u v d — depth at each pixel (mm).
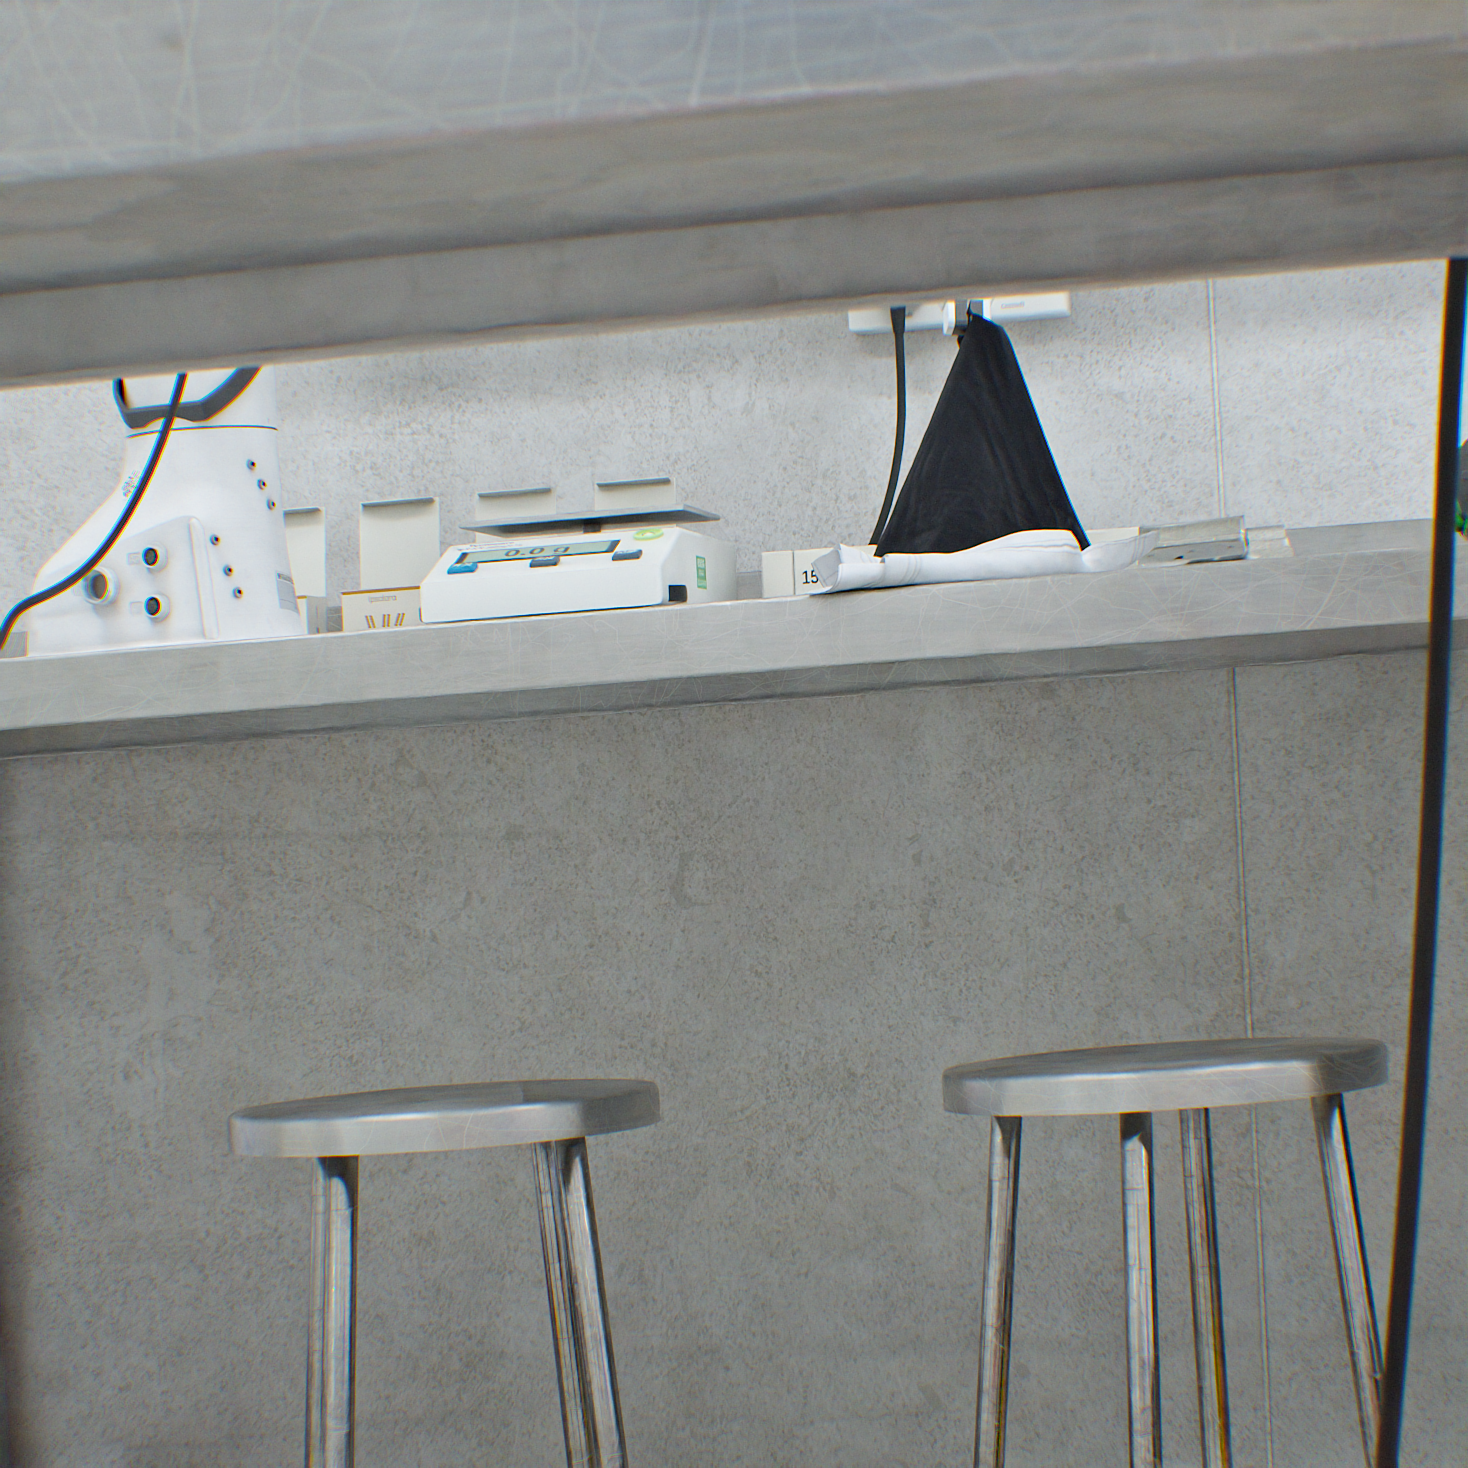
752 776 3494
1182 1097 2747
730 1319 3496
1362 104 1191
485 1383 3534
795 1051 3487
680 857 3505
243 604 3068
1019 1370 3453
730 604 2774
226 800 3576
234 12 963
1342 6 917
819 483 3485
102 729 3582
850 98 943
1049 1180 3449
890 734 3473
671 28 944
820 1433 3482
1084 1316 3443
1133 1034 3437
